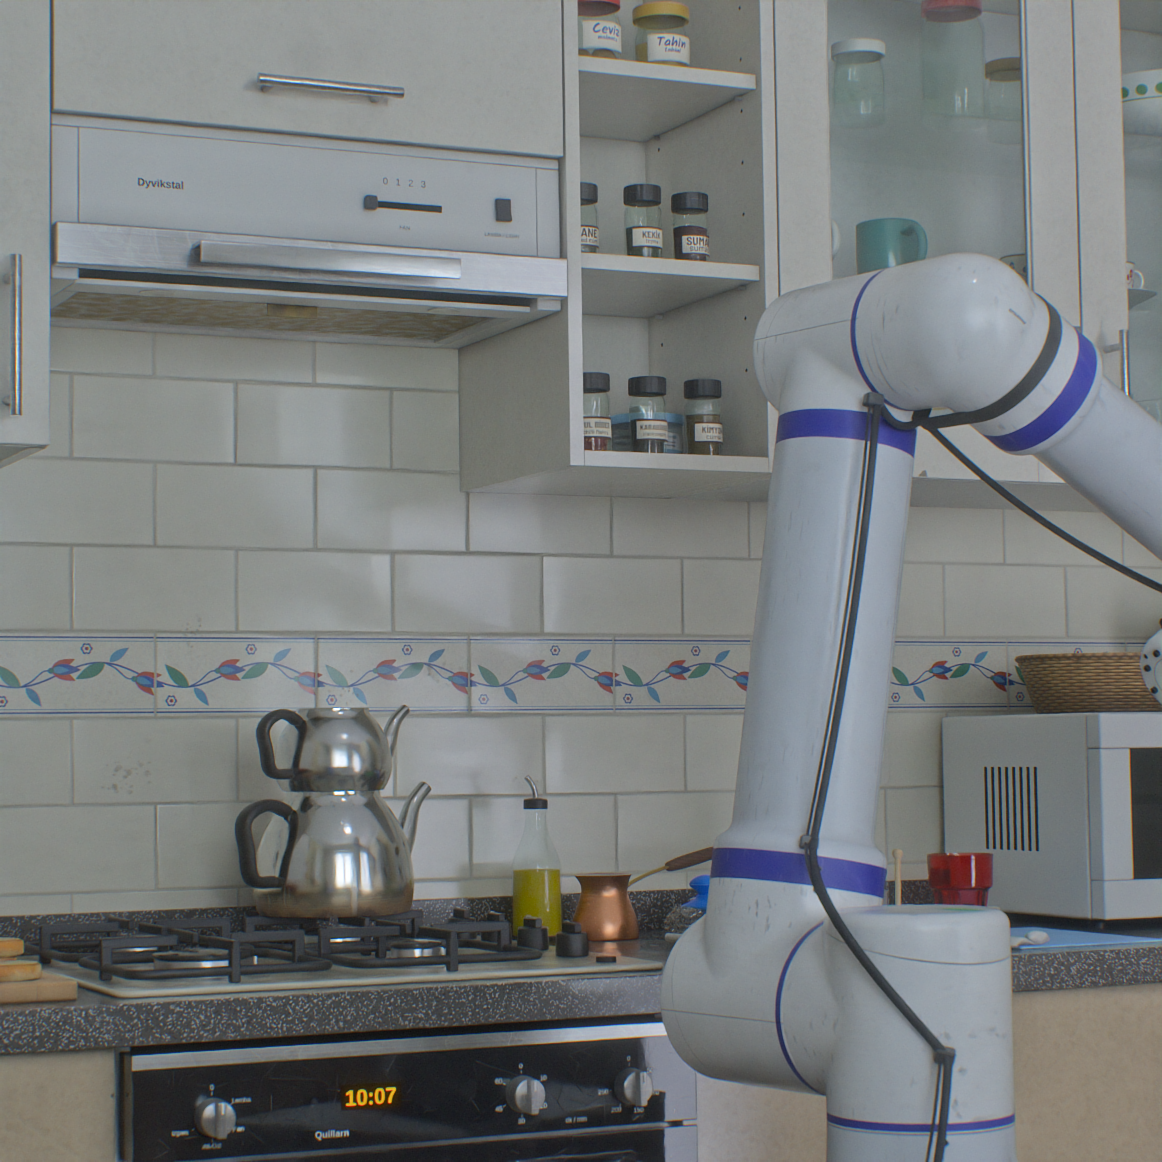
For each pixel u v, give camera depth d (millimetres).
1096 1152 2955
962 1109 2142
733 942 2314
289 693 3195
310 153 2915
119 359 3133
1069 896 3284
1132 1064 2984
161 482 3145
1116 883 3227
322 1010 2536
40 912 3048
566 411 3022
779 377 2457
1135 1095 2982
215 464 3176
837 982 2189
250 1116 2496
